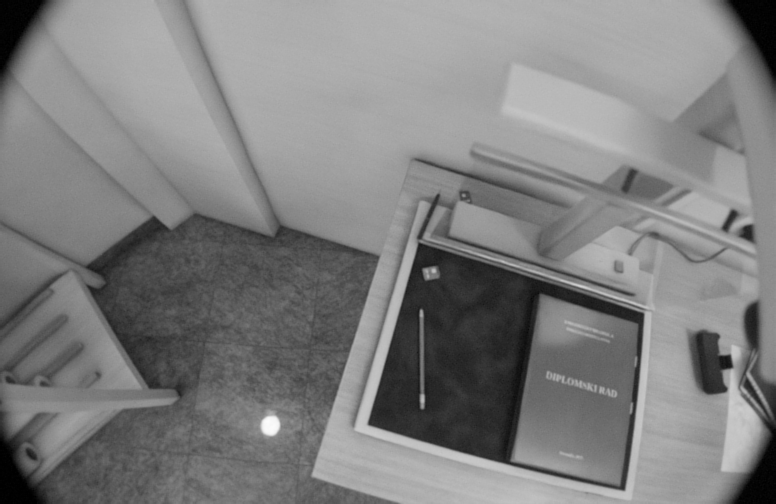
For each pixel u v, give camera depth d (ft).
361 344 2.247
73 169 3.318
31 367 3.487
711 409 2.281
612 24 1.437
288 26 1.960
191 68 2.256
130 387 3.555
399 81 2.123
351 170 3.189
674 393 2.301
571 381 2.127
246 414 4.235
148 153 3.584
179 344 4.417
